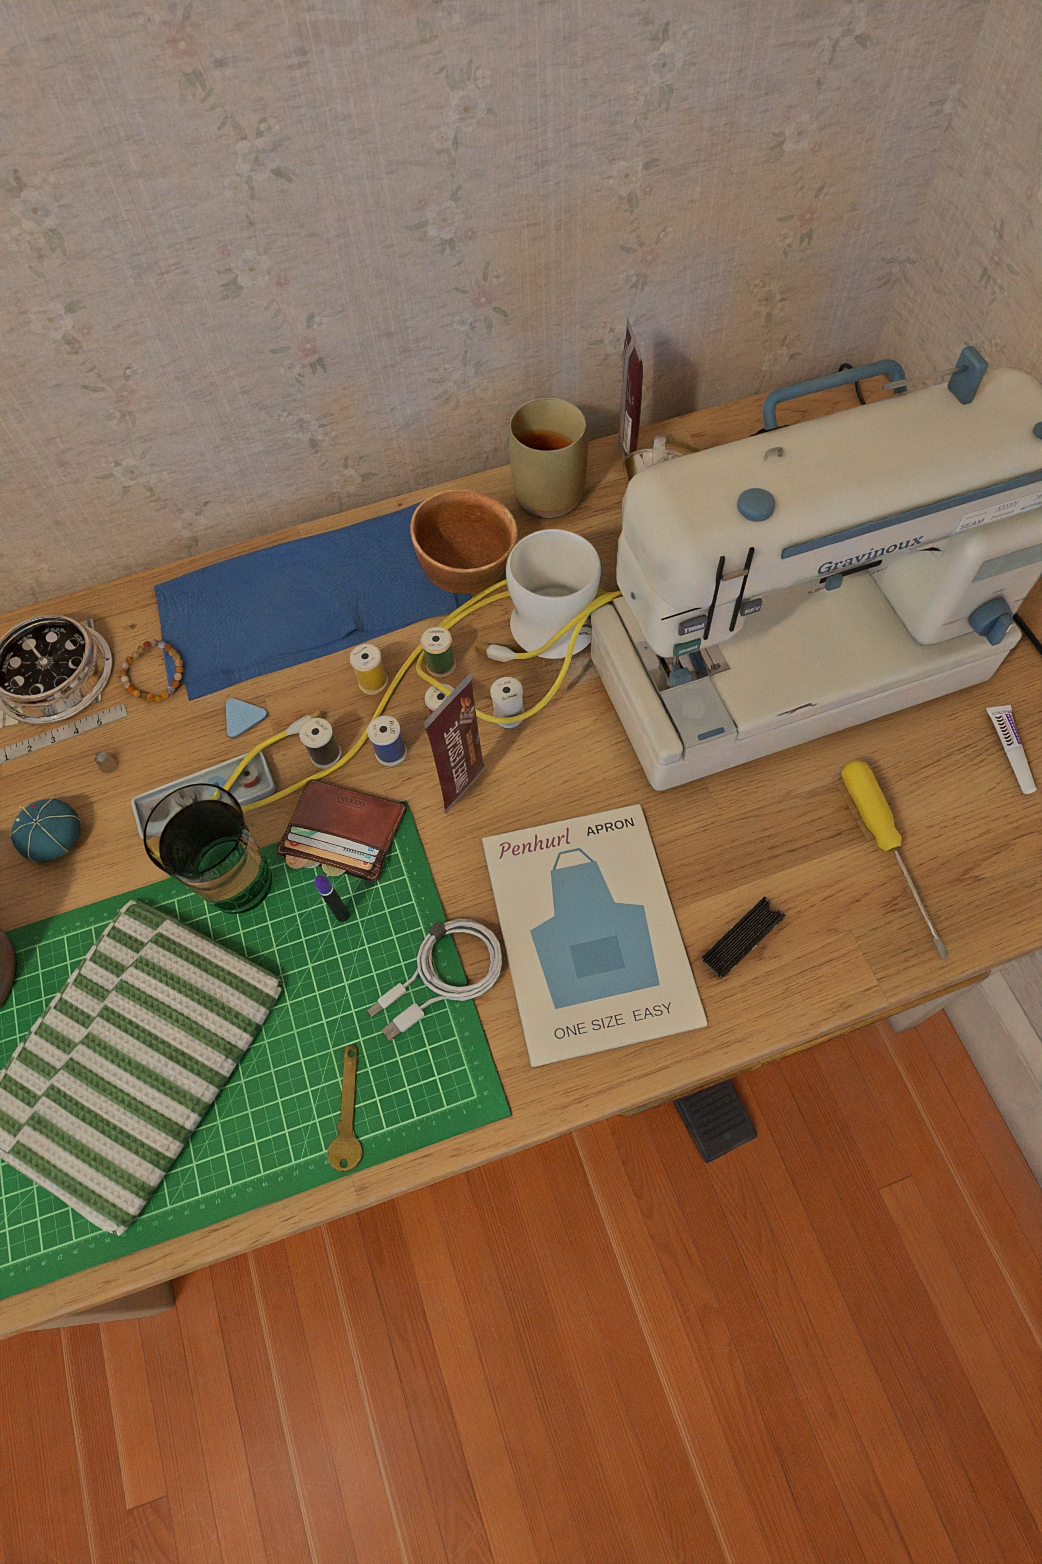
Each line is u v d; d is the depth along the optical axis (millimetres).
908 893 827
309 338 895
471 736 805
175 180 736
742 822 864
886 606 864
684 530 658
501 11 711
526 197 847
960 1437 1246
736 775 886
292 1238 1393
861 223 992
